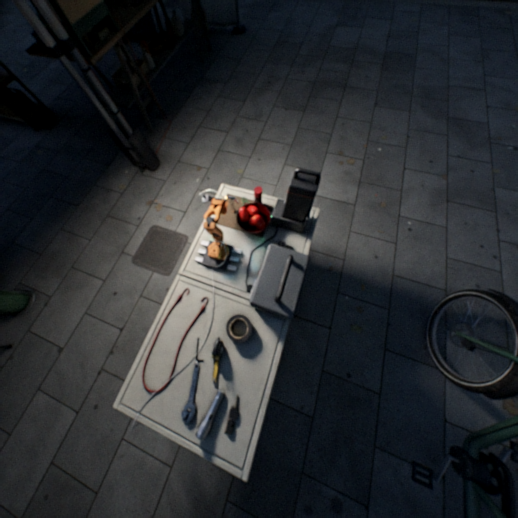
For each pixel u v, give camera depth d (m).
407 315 1.513
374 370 1.398
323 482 1.205
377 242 1.745
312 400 1.359
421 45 2.756
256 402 0.783
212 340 0.878
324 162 2.114
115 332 1.617
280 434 1.304
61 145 2.510
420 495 1.157
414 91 2.423
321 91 2.545
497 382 0.956
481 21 2.867
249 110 2.506
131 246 1.902
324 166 2.095
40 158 2.449
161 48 2.627
